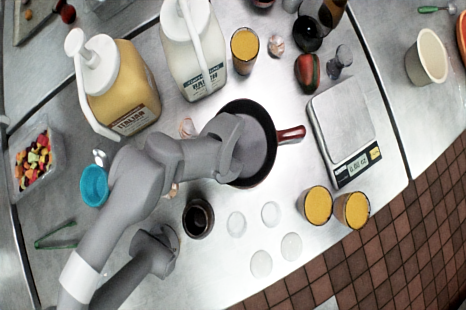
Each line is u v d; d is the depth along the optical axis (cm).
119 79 49.9
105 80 45.8
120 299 37.2
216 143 50.0
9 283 67.1
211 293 66.7
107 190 63.2
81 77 37.4
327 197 58.1
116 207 29.0
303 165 69.9
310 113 68.4
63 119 73.0
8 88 75.4
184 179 43.5
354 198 57.9
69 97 73.8
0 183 71.3
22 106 74.2
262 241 68.0
